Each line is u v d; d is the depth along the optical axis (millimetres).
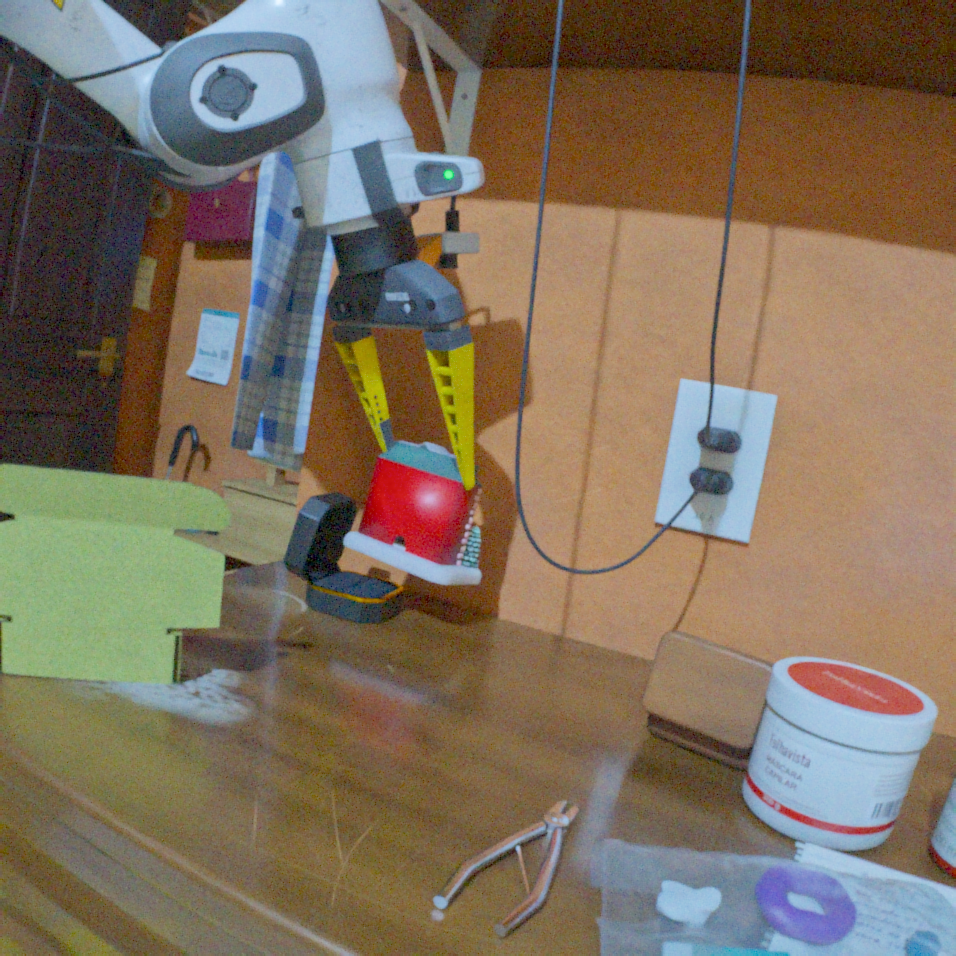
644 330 623
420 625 613
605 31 545
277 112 433
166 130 425
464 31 590
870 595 555
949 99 496
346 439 757
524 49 608
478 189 679
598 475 649
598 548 653
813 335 563
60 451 1845
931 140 507
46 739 332
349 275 559
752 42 507
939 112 501
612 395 639
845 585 564
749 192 576
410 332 719
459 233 567
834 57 493
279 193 835
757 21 473
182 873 269
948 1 373
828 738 333
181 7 1782
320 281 957
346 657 518
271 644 517
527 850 319
